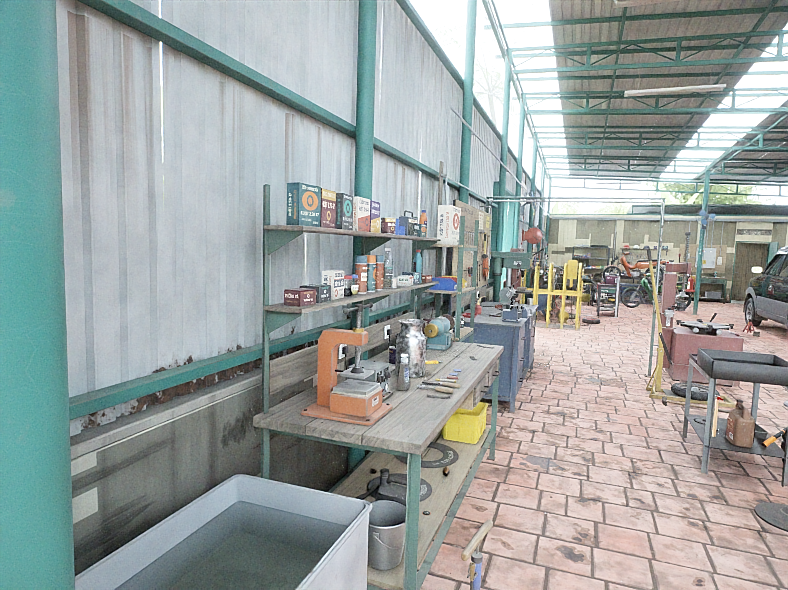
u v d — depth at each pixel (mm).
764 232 16710
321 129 2839
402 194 4199
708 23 6914
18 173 274
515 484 3376
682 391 5404
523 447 4015
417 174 4532
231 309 2200
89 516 1522
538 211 16377
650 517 3008
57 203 306
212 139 2019
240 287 2272
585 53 8072
